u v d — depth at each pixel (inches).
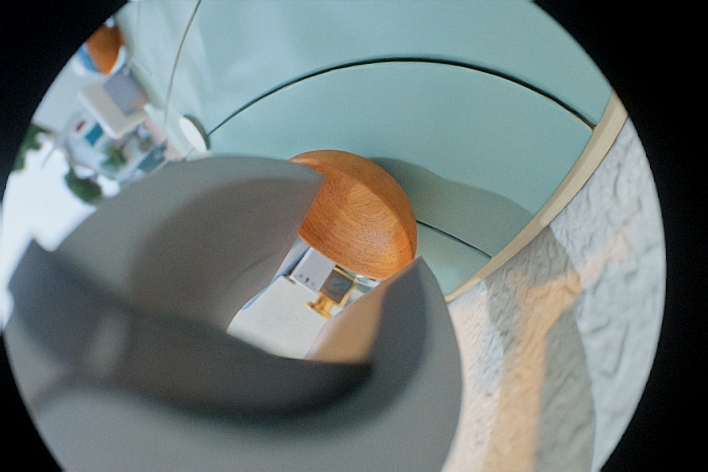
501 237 2.75
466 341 5.27
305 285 10.83
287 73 1.98
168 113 4.21
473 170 2.16
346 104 2.49
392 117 2.31
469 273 4.82
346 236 6.52
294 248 11.47
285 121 3.67
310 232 6.47
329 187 5.20
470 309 6.35
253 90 2.65
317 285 11.10
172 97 2.80
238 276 2.04
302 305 20.90
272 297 22.54
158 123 5.70
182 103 3.33
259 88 2.56
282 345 19.09
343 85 2.02
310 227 6.40
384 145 3.12
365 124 2.82
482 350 3.77
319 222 6.40
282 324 20.38
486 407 1.98
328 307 14.40
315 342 3.45
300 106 2.96
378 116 2.46
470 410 2.46
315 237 6.59
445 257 5.18
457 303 8.55
